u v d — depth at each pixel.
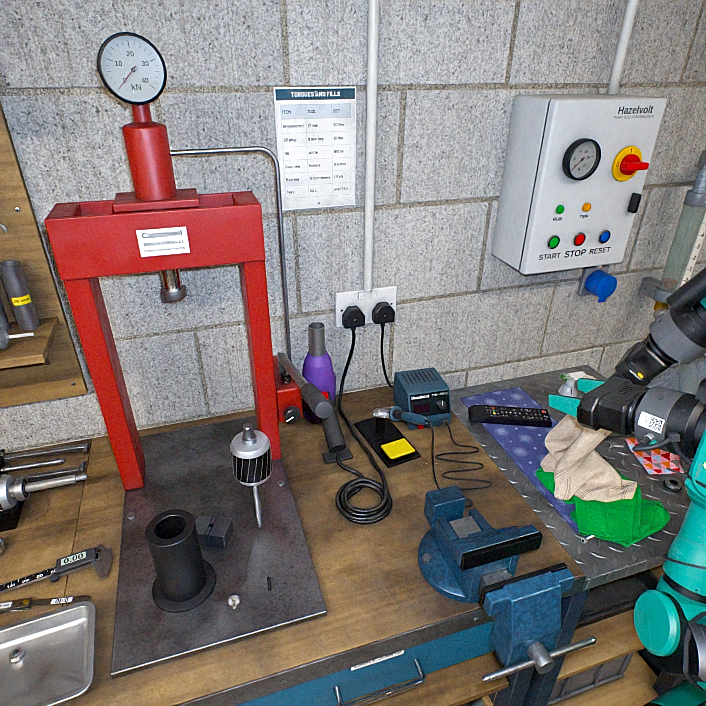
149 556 0.849
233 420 1.165
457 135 1.059
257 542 0.874
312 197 1.023
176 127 0.897
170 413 1.165
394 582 0.823
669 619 0.649
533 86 1.063
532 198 1.105
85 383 1.059
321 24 0.890
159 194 0.755
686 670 0.615
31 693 0.674
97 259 0.754
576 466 1.022
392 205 1.093
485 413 1.258
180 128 0.900
